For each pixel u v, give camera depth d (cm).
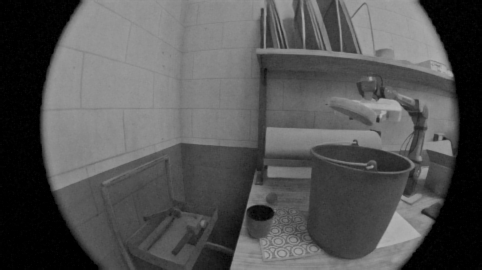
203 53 99.8
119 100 55.5
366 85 39.9
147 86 72.3
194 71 101.7
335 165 31.8
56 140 28.9
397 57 82.2
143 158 71.1
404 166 32.9
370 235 28.0
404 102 47.4
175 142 101.2
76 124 36.6
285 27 91.4
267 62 78.6
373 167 26.1
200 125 104.4
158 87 81.1
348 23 60.5
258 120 93.7
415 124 53.1
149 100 74.7
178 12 89.2
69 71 31.8
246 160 102.4
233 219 107.9
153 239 45.3
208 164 106.2
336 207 32.1
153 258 35.8
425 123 48.1
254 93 97.9
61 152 30.5
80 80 36.7
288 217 51.1
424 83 75.2
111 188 50.2
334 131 75.2
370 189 27.2
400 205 48.0
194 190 109.7
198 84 102.1
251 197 65.7
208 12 96.7
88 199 38.6
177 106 102.2
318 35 63.4
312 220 39.8
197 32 99.0
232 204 106.7
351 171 29.5
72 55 31.7
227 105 100.8
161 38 77.9
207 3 96.2
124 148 59.0
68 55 30.2
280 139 74.0
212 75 100.3
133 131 64.5
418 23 75.0
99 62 43.4
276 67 87.4
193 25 98.9
